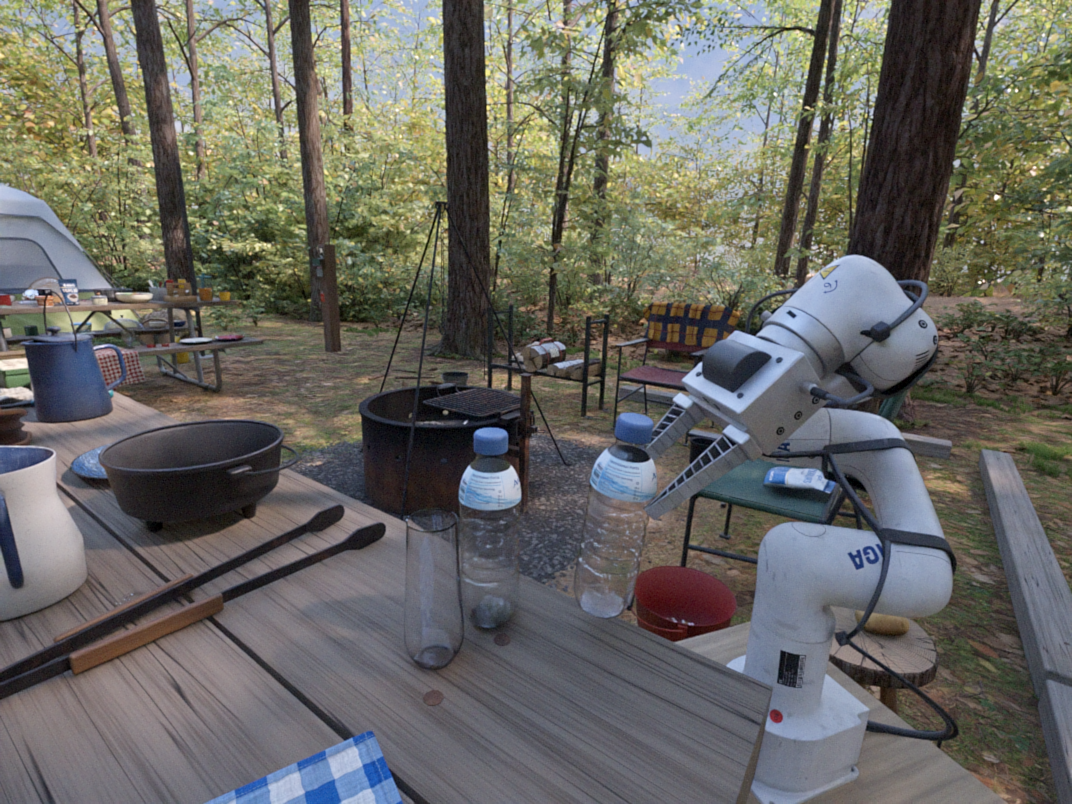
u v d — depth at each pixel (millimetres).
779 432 476
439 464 2386
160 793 378
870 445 632
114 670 487
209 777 390
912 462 603
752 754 432
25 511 547
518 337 8106
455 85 5785
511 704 463
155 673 485
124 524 748
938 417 4462
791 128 30332
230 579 629
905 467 596
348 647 525
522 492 2507
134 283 15961
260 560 670
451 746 421
